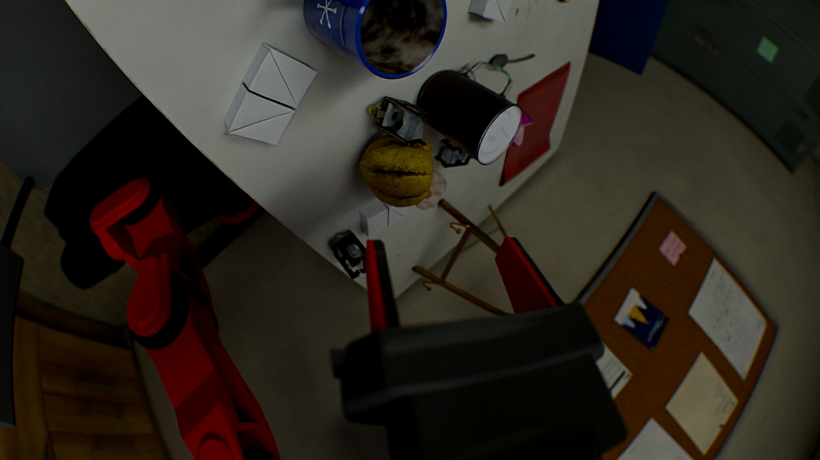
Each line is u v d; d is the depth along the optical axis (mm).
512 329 103
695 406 510
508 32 387
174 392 337
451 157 476
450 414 78
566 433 74
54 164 256
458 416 78
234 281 1010
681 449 462
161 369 355
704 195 801
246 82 207
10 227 169
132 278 915
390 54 224
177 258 487
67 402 437
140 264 428
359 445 692
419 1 195
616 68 1166
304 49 231
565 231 870
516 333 102
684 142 916
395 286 780
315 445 704
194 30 157
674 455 462
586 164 961
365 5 148
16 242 420
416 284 888
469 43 356
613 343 678
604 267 792
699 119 949
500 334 101
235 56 194
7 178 334
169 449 716
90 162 479
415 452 70
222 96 209
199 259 1087
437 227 699
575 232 862
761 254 632
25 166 208
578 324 107
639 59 761
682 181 848
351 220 455
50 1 123
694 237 740
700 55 911
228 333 916
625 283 744
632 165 922
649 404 567
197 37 162
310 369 819
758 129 807
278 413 764
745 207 727
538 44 458
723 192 782
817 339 361
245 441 397
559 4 411
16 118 163
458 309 830
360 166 361
